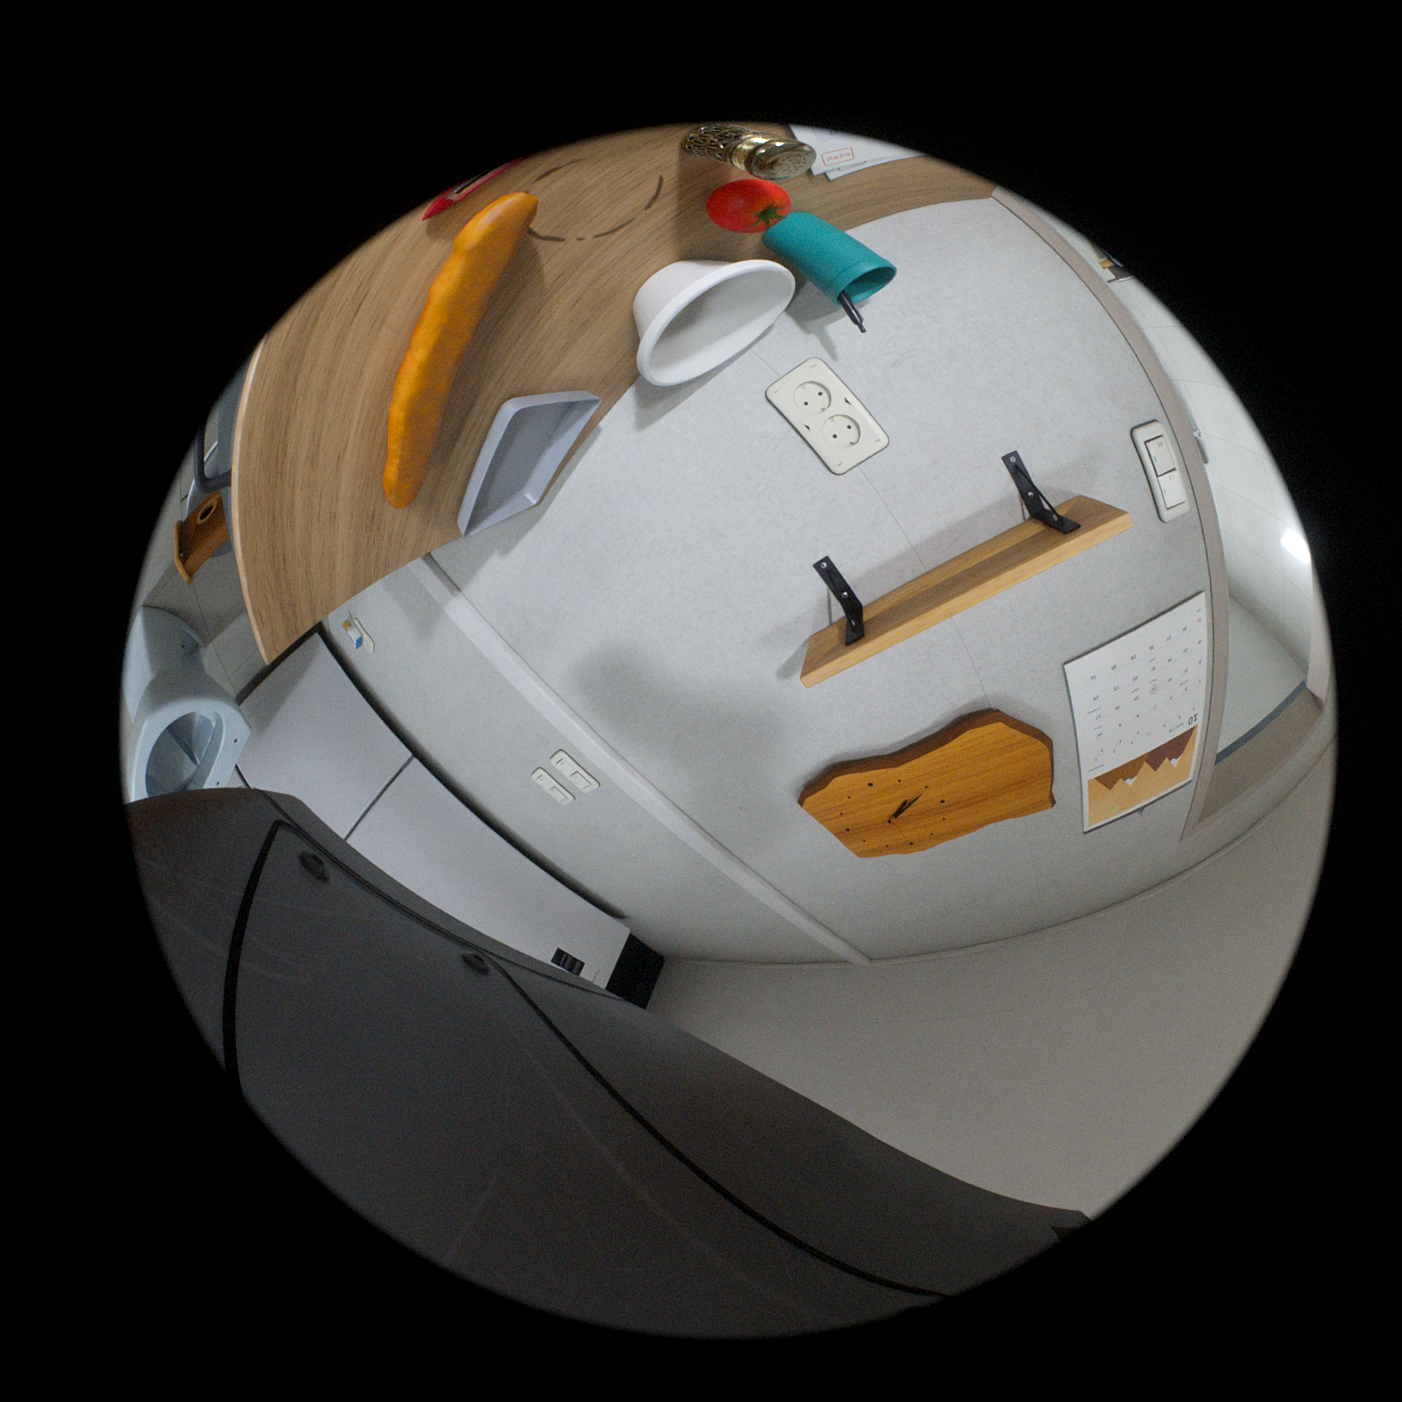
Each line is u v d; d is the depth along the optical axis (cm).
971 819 54.1
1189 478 11.6
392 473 14.1
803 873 85.6
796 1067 99.7
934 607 30.8
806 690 53.0
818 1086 88.7
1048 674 38.8
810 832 74.2
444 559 54.2
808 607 45.0
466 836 114.2
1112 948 56.5
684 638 53.1
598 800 90.2
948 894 77.1
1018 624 36.7
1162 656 27.9
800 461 33.6
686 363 24.5
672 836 90.7
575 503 42.9
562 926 127.9
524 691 67.9
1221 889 30.4
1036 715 43.1
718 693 57.9
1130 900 59.4
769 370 27.3
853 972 118.8
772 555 41.9
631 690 62.6
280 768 63.0
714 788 73.3
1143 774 39.5
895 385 24.8
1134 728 36.2
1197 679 25.6
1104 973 53.6
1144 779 39.9
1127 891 59.0
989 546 30.9
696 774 72.1
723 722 61.5
